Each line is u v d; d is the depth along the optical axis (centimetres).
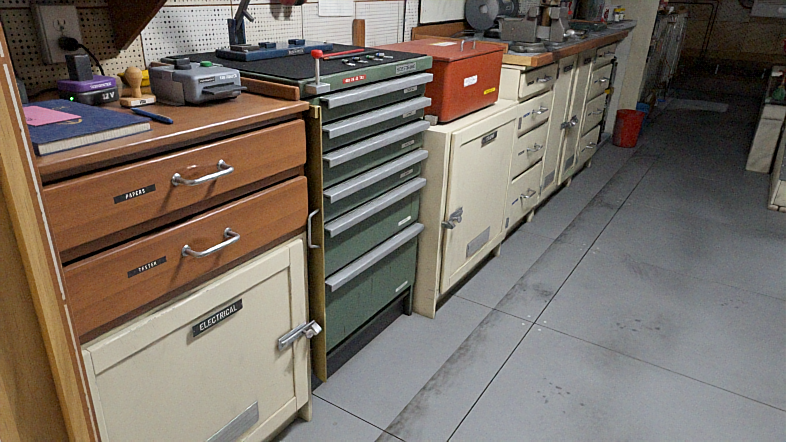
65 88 109.4
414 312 213.9
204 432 122.6
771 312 224.0
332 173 144.9
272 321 132.9
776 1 593.5
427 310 209.8
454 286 231.4
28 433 76.6
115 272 93.5
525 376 182.1
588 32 309.1
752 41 625.2
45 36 122.0
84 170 86.7
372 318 188.0
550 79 245.8
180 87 114.4
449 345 195.7
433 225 195.4
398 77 161.5
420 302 210.4
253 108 115.5
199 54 153.9
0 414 70.7
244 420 132.8
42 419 77.7
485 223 229.3
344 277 157.2
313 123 126.7
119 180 90.0
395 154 169.6
